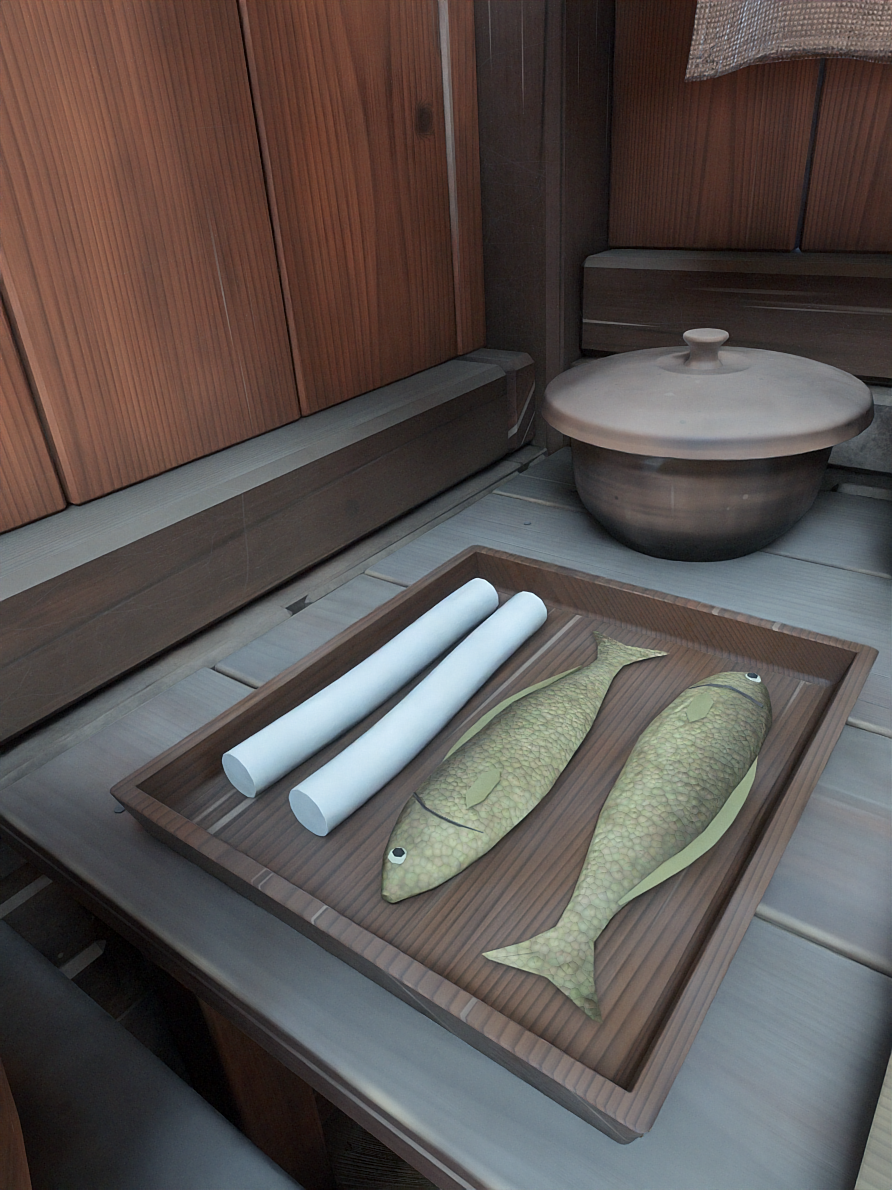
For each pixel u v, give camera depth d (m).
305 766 0.403
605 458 0.551
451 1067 0.278
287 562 0.578
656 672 0.455
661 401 0.521
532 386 0.788
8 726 0.439
